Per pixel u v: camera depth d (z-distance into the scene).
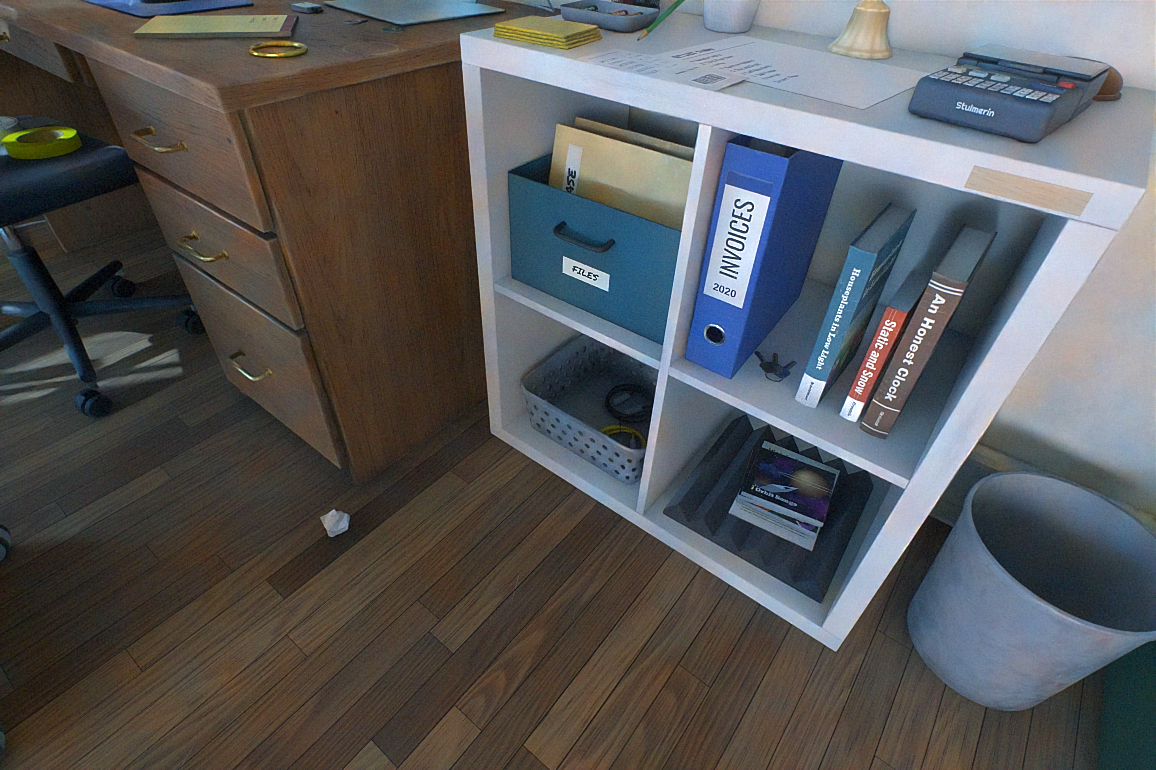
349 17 1.000
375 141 0.889
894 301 0.712
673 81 0.658
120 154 1.233
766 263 0.762
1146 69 0.720
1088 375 0.915
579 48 0.774
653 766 0.836
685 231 0.753
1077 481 1.001
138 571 1.034
